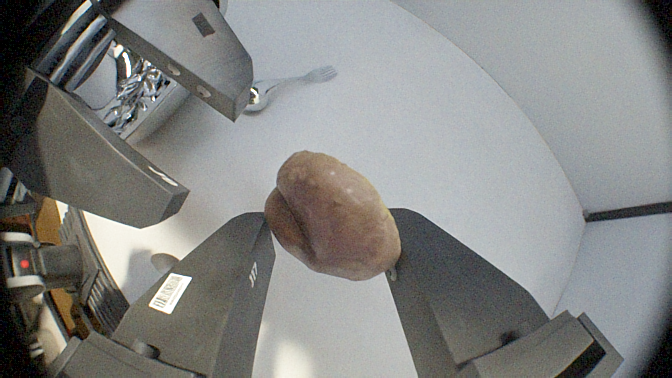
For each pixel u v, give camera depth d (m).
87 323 0.417
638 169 0.162
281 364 0.248
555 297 0.311
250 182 0.293
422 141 0.331
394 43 0.366
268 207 0.083
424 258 0.064
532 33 0.230
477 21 0.303
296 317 0.266
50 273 0.109
